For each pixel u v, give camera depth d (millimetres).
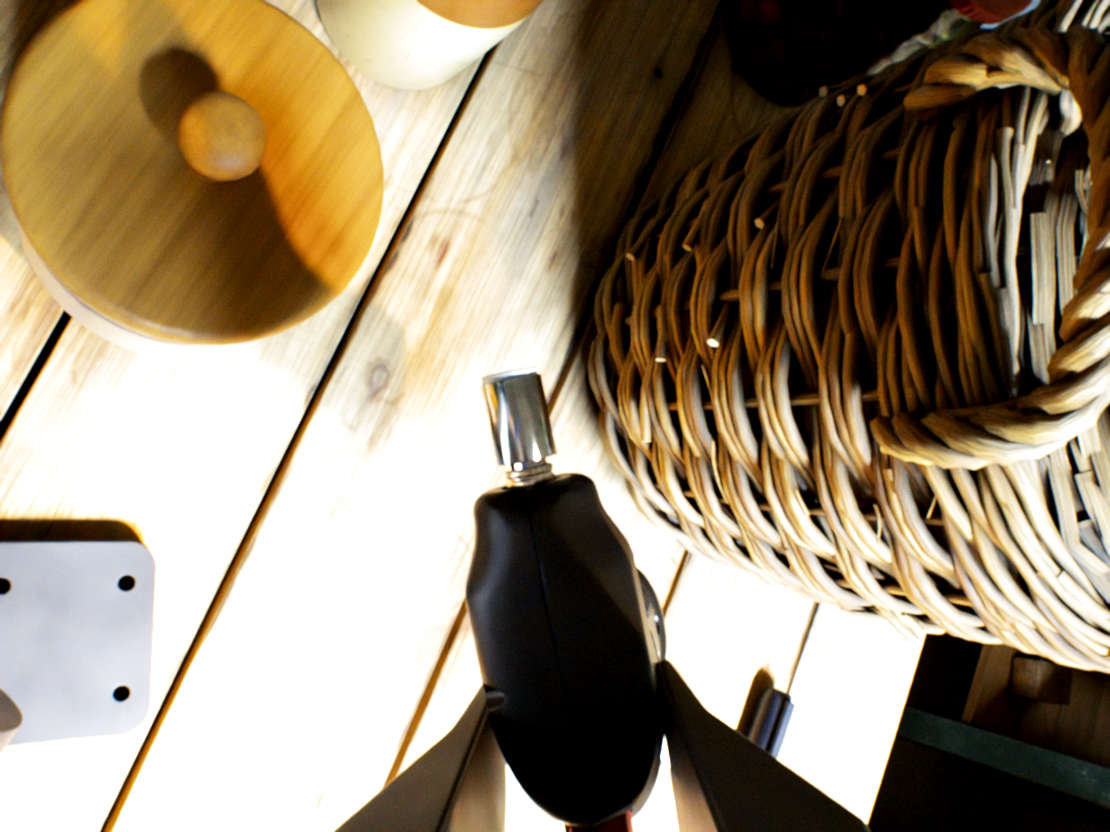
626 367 380
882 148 292
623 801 172
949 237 232
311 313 262
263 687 349
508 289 405
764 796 137
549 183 416
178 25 243
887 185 270
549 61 417
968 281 223
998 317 219
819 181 296
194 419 338
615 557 174
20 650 299
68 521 316
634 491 407
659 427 359
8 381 307
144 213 238
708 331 320
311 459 360
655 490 395
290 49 258
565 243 420
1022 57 223
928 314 242
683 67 456
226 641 342
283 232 256
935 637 1863
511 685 174
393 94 379
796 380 299
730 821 132
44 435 313
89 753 318
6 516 306
